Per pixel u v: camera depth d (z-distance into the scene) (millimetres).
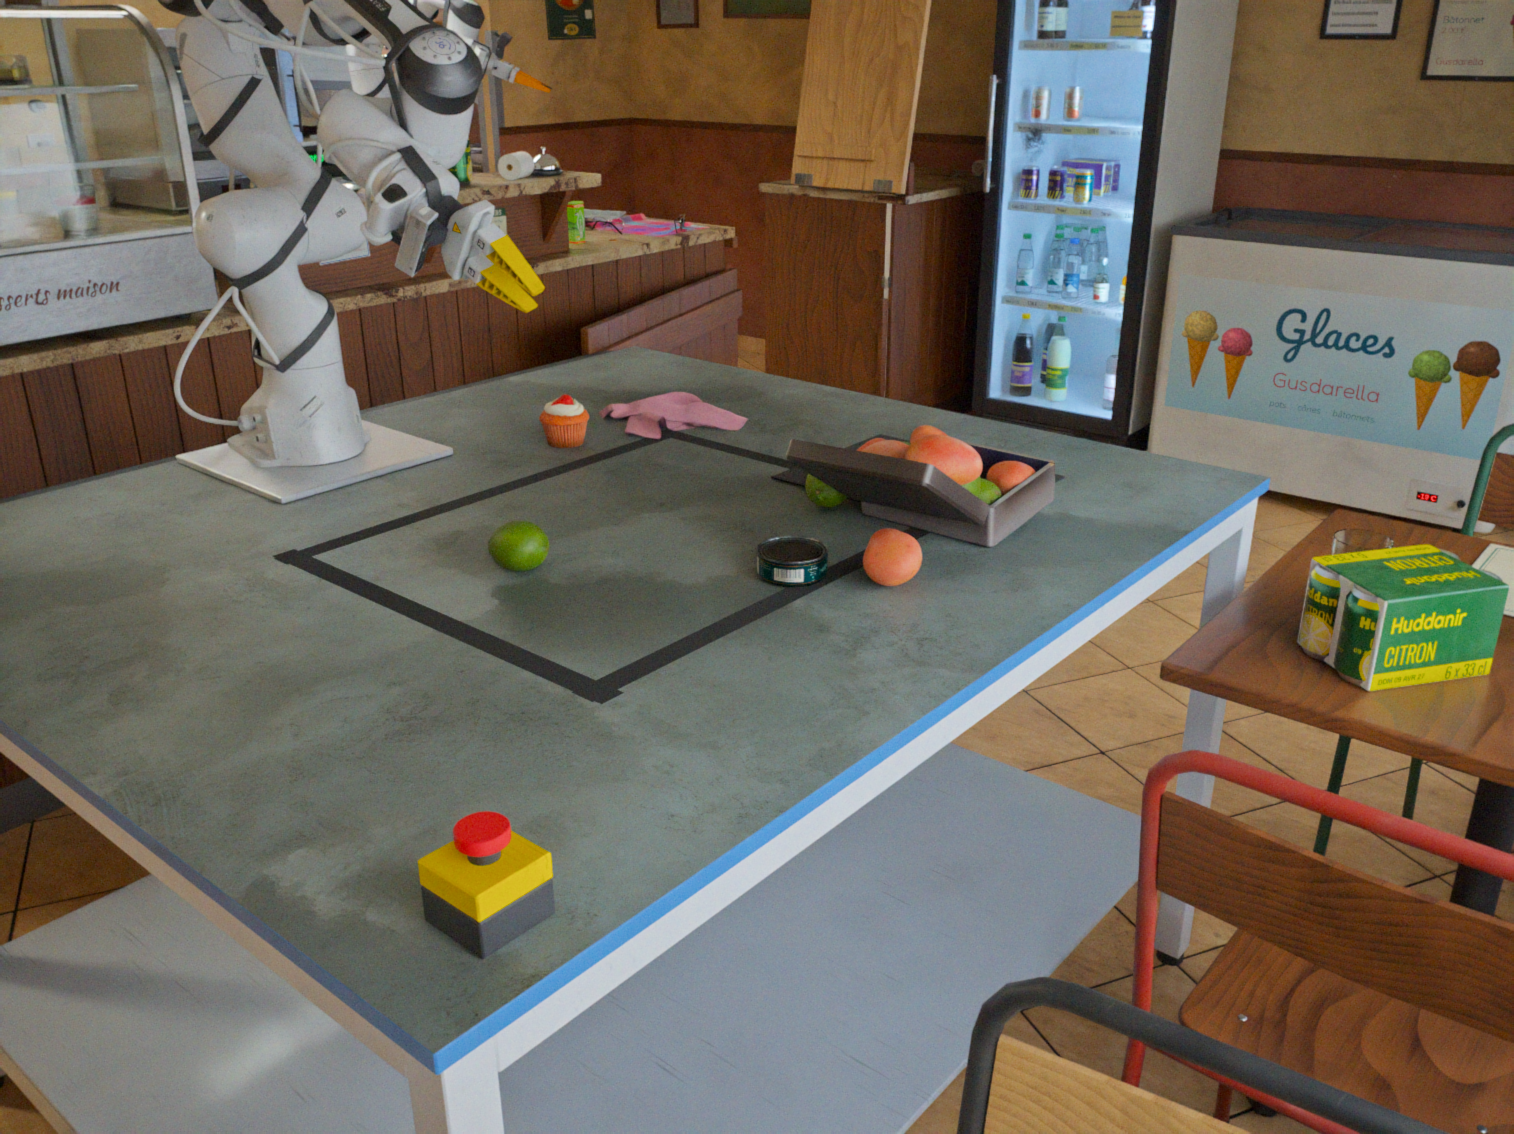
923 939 1869
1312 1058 1355
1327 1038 1382
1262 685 1510
